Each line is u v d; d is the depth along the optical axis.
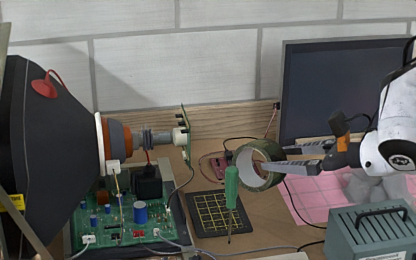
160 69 1.766
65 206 1.271
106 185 1.574
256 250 1.463
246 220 1.559
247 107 1.859
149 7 1.675
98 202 1.521
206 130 1.868
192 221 1.554
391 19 1.841
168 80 1.787
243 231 1.523
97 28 1.672
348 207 1.403
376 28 1.843
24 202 1.189
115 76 1.748
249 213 1.588
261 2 1.732
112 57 1.720
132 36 1.704
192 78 1.800
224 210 1.592
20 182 1.167
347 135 1.340
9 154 1.140
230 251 1.465
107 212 1.498
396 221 1.361
